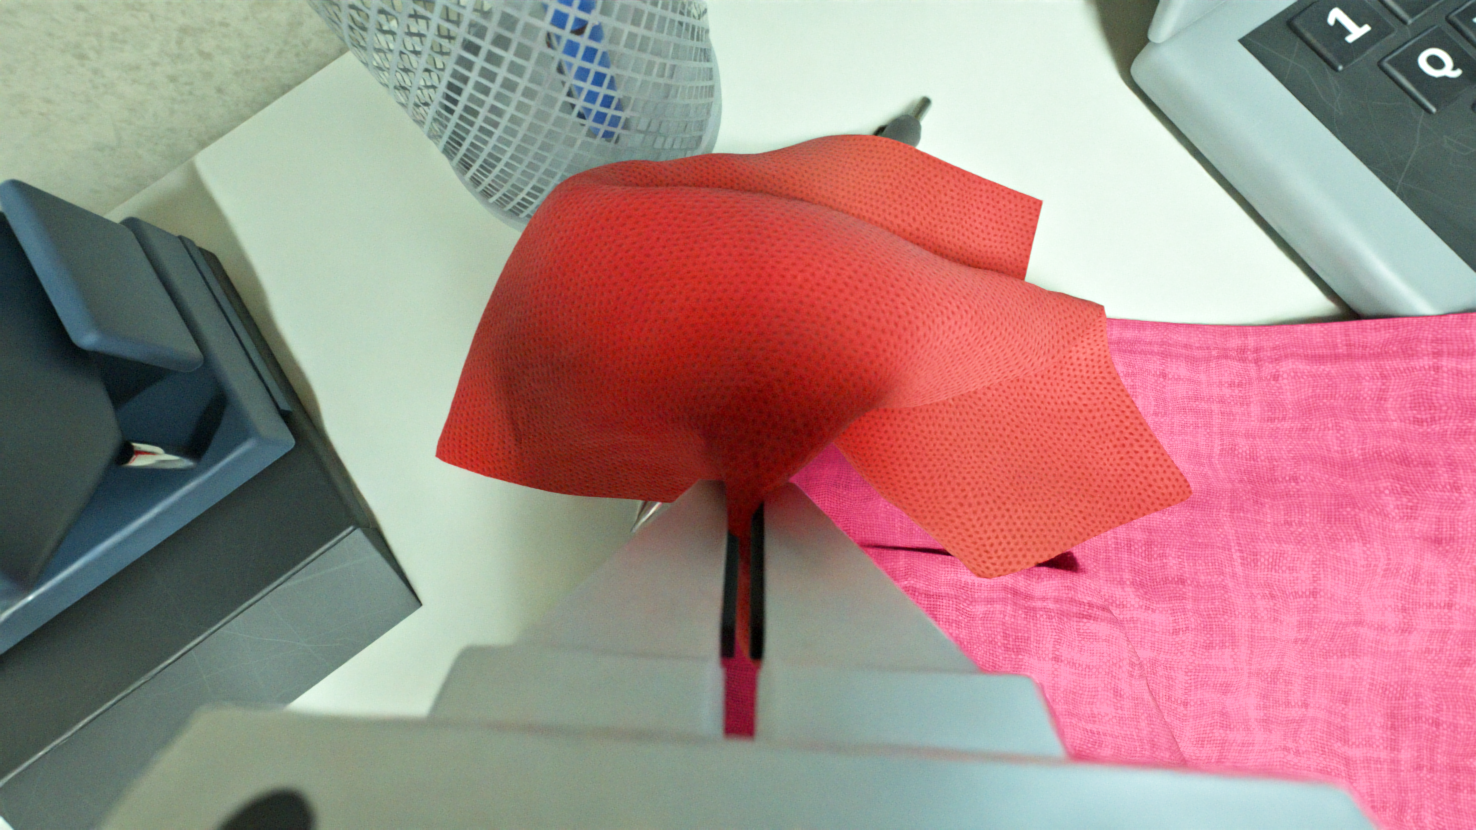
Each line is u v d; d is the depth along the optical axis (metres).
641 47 0.184
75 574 0.146
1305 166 0.149
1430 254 0.144
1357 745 0.138
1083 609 0.138
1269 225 0.163
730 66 0.184
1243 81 0.154
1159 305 0.162
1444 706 0.137
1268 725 0.139
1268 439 0.151
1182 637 0.140
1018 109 0.175
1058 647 0.138
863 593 0.082
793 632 0.075
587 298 0.116
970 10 0.181
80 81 0.164
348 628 0.161
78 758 0.156
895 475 0.148
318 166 0.189
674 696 0.065
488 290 0.177
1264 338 0.156
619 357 0.114
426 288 0.178
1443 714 0.137
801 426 0.098
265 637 0.158
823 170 0.161
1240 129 0.153
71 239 0.137
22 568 0.094
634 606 0.079
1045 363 0.137
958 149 0.174
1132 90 0.173
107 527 0.145
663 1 0.181
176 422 0.149
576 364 0.121
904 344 0.107
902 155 0.163
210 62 0.178
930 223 0.163
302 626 0.159
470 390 0.150
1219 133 0.157
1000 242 0.165
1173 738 0.134
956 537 0.145
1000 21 0.180
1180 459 0.153
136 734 0.157
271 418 0.156
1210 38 0.157
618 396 0.117
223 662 0.158
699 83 0.151
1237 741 0.139
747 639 0.110
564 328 0.121
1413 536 0.137
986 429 0.152
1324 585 0.138
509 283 0.134
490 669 0.067
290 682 0.160
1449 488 0.135
